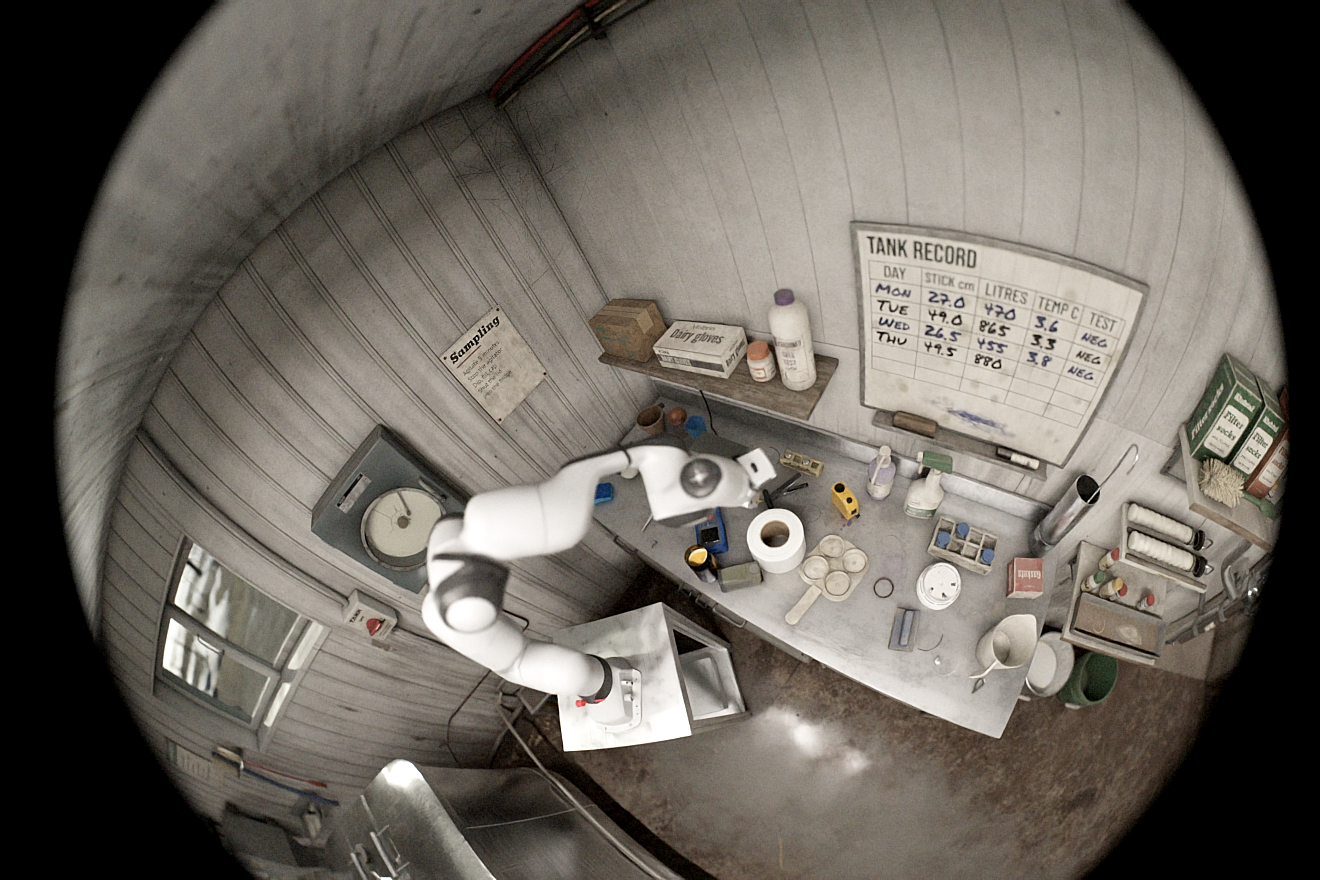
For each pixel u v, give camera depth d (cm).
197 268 23.4
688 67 48.9
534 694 138.1
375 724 86.8
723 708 122.9
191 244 17.6
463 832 44.5
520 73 65.5
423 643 103.8
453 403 99.8
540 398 122.7
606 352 125.0
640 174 77.6
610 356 123.4
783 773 109.8
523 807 71.3
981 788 63.4
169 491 31.0
